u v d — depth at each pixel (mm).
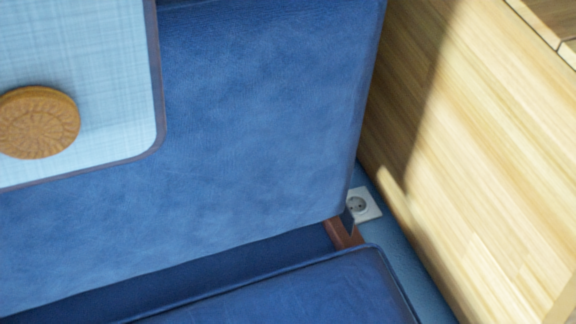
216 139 905
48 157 400
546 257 956
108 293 1197
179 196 958
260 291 1098
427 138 1175
